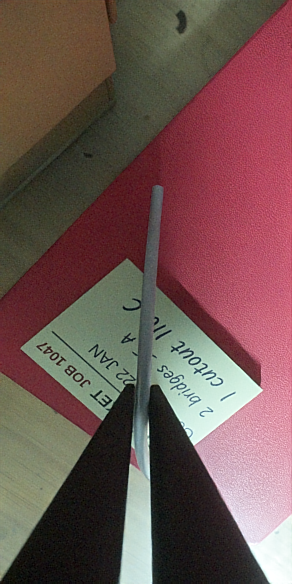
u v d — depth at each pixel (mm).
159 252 124
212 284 127
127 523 143
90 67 83
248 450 137
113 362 126
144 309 95
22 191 124
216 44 120
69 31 69
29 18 60
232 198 123
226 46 121
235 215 124
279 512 141
